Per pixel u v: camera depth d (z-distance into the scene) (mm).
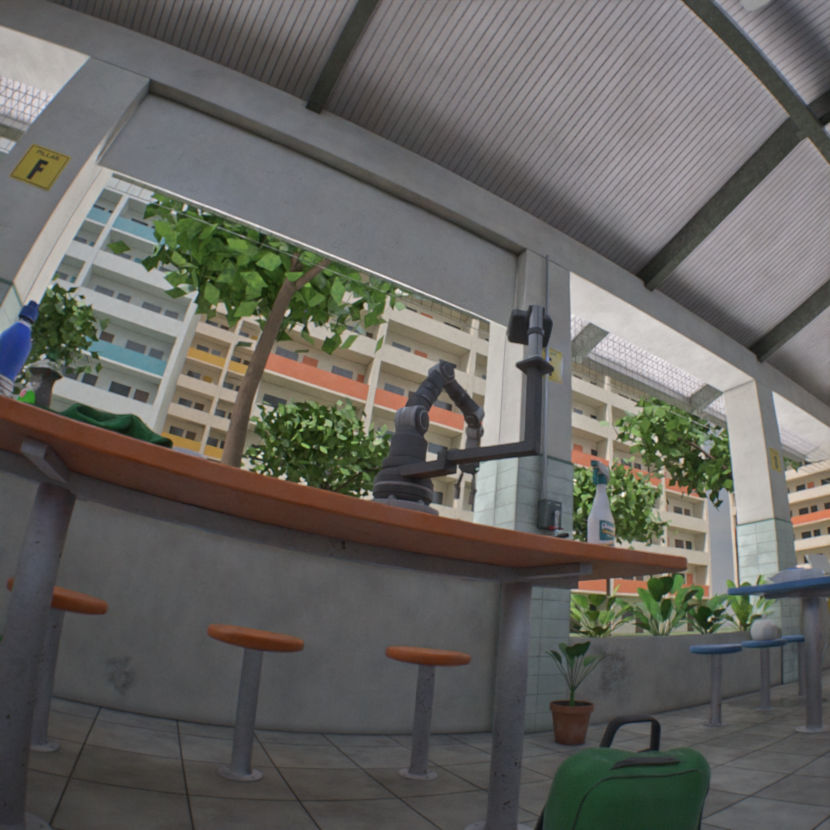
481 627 2419
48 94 2463
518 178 3538
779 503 4393
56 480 774
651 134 3348
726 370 4766
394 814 1088
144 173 2186
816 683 1974
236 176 2492
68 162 1871
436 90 2998
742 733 2032
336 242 2726
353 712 1929
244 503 807
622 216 3864
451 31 2719
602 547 1081
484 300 3206
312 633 1971
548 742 2046
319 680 1908
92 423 658
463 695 2230
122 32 2206
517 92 3056
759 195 3773
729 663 3272
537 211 3762
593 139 3350
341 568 2148
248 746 1204
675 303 4404
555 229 3740
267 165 2627
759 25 2654
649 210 3831
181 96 2374
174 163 2299
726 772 1453
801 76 2916
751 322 4910
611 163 3502
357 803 1130
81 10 2146
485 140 3293
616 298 3899
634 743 2004
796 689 3223
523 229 3522
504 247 3479
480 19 2674
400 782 1358
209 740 1411
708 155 3486
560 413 3104
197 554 1826
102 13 2203
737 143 3414
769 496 4355
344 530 943
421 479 1075
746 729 2108
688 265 4286
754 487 4524
